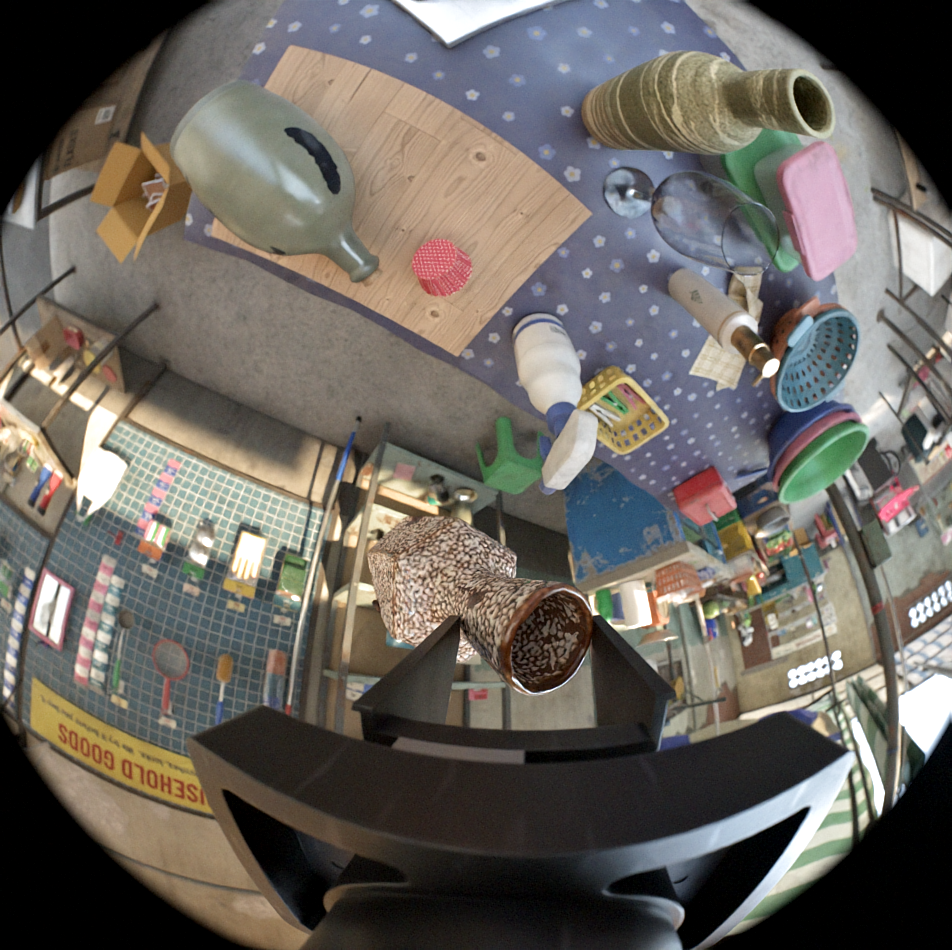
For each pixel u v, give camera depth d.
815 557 3.001
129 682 0.502
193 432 1.205
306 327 1.159
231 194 0.151
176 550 0.909
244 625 0.969
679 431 0.597
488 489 1.856
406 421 1.632
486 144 0.231
